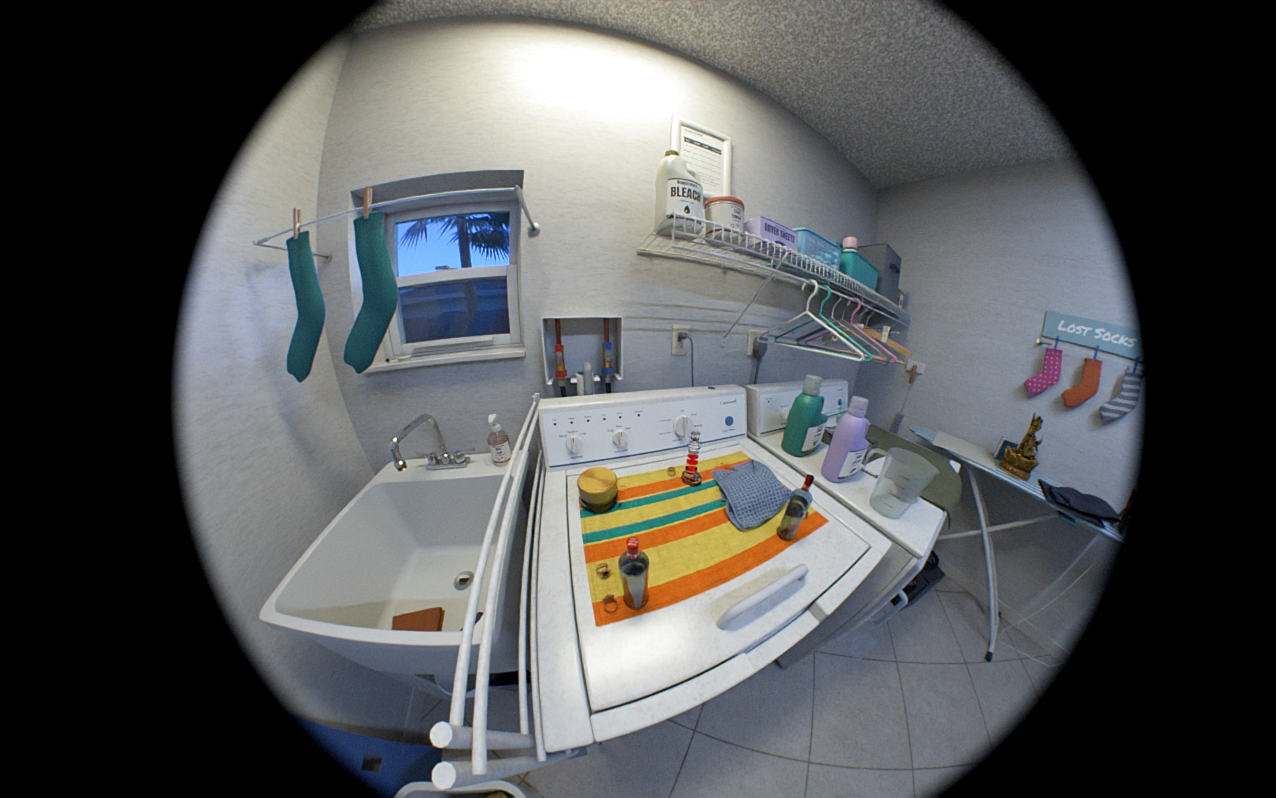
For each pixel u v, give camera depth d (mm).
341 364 411
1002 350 553
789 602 263
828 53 285
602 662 193
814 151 736
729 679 174
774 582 263
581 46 324
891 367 1192
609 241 637
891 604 712
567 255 610
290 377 247
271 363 189
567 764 272
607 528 412
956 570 675
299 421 272
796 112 616
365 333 292
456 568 540
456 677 78
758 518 426
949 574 707
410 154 309
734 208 498
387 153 273
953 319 779
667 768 289
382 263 268
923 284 901
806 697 455
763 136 644
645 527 420
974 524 650
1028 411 444
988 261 526
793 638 227
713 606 271
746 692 522
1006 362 540
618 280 691
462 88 277
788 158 714
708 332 871
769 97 571
